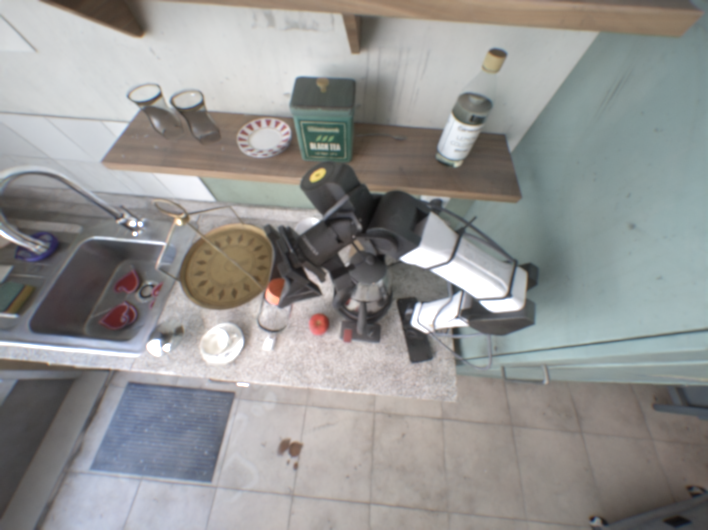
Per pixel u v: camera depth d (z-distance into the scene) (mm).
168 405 1403
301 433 1363
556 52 418
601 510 1249
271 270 416
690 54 271
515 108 507
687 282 257
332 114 406
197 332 750
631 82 331
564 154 433
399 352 738
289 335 752
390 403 1437
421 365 723
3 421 1163
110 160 493
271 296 404
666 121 288
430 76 467
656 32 247
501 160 518
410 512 1229
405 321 650
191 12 412
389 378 706
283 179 489
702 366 342
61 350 719
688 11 233
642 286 298
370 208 341
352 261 595
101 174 802
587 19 243
